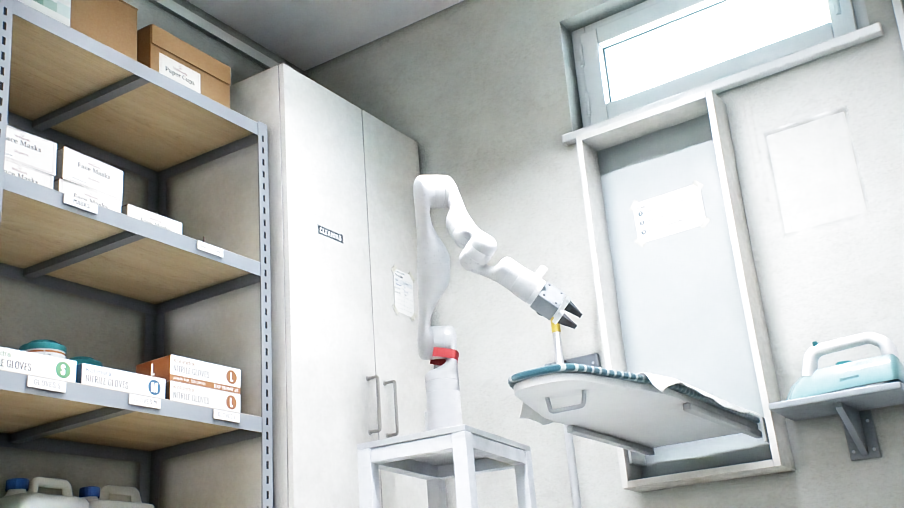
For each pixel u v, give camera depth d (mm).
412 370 3440
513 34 3742
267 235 3091
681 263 3168
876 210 2915
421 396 3446
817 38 3187
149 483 3102
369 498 2761
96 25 2868
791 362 2934
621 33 3562
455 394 2944
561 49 3613
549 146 3540
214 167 3333
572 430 2660
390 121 3958
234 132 3223
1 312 2870
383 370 3308
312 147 3296
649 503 3051
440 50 3909
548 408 2365
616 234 3310
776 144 3113
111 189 2784
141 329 3239
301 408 2947
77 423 2656
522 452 2979
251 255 3148
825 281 2939
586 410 2525
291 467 2864
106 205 2753
